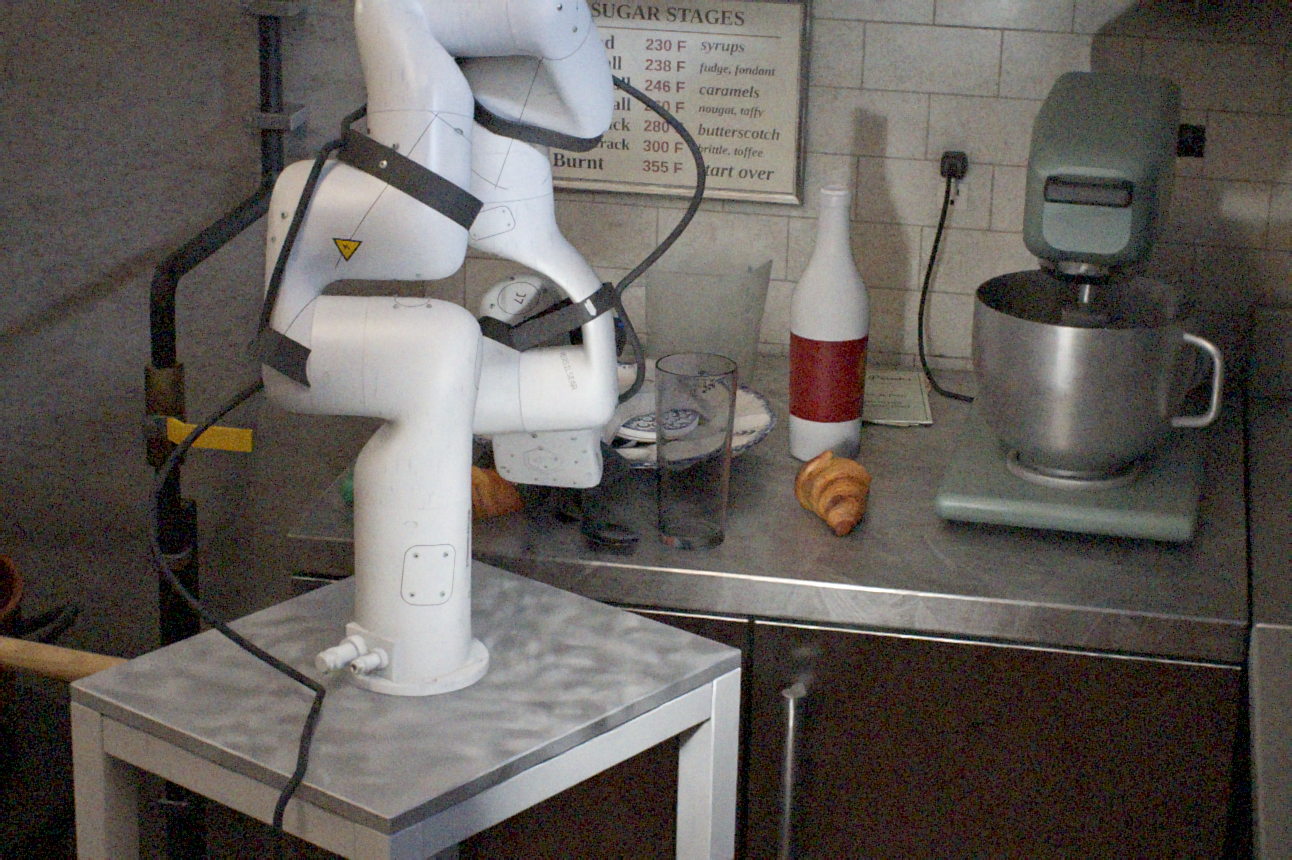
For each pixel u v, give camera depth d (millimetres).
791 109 3152
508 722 2222
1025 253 3157
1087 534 2709
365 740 2184
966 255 3171
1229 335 3142
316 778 2118
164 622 3018
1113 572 2615
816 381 2852
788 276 3218
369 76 2231
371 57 2227
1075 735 2572
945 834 2627
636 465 2742
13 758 3080
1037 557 2647
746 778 2681
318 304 2213
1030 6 3071
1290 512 2782
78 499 3475
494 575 2519
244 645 2241
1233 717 2537
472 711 2240
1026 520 2676
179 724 2203
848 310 2828
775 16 3123
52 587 3521
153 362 2928
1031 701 2569
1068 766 2582
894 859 2645
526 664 2332
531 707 2250
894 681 2589
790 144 3165
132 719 2231
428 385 2195
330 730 2200
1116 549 2672
